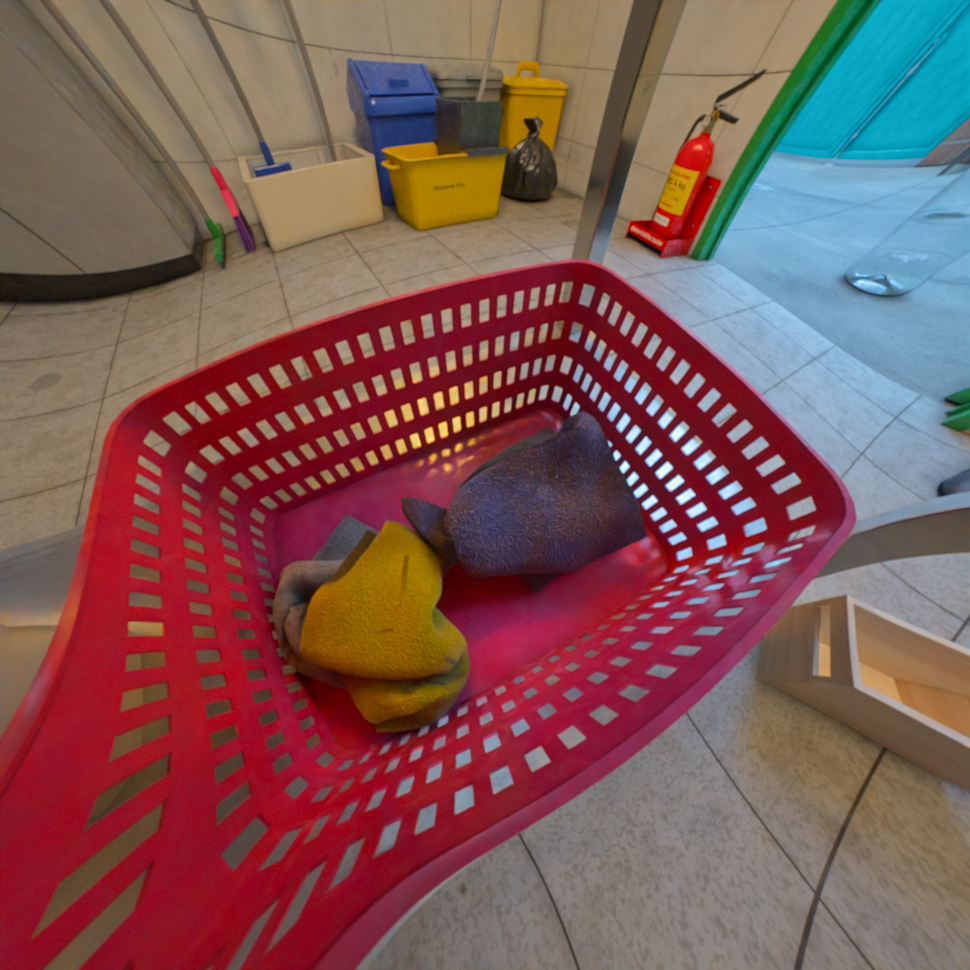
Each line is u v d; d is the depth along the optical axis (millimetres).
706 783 359
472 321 318
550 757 134
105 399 678
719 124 868
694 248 1143
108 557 152
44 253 805
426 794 144
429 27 1059
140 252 871
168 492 223
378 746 251
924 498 615
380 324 276
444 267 985
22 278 857
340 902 96
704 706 412
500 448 431
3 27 670
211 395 685
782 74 754
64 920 106
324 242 1106
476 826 105
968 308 1117
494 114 909
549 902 299
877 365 895
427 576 269
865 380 845
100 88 890
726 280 1099
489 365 370
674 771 369
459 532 277
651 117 1007
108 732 121
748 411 239
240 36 913
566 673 232
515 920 291
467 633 318
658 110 980
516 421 455
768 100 779
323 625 242
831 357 896
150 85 906
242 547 293
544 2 1159
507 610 331
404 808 137
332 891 101
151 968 111
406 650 232
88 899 109
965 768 316
